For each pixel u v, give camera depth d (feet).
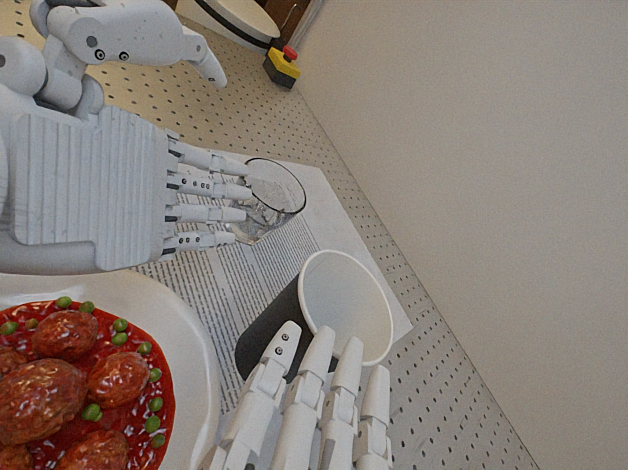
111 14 0.317
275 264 1.191
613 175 1.245
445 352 1.589
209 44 2.026
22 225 0.281
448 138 1.714
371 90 2.066
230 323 0.923
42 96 0.307
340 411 0.416
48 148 0.299
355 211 1.910
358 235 1.748
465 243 1.680
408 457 1.042
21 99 0.284
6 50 0.275
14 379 0.466
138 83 1.325
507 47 1.486
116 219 0.393
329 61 2.324
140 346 0.694
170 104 1.379
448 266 1.755
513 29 1.464
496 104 1.534
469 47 1.609
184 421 0.666
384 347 0.660
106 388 0.562
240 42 3.088
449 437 1.227
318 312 0.904
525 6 1.425
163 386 0.686
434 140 1.773
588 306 1.324
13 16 1.107
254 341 0.759
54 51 0.302
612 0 1.220
